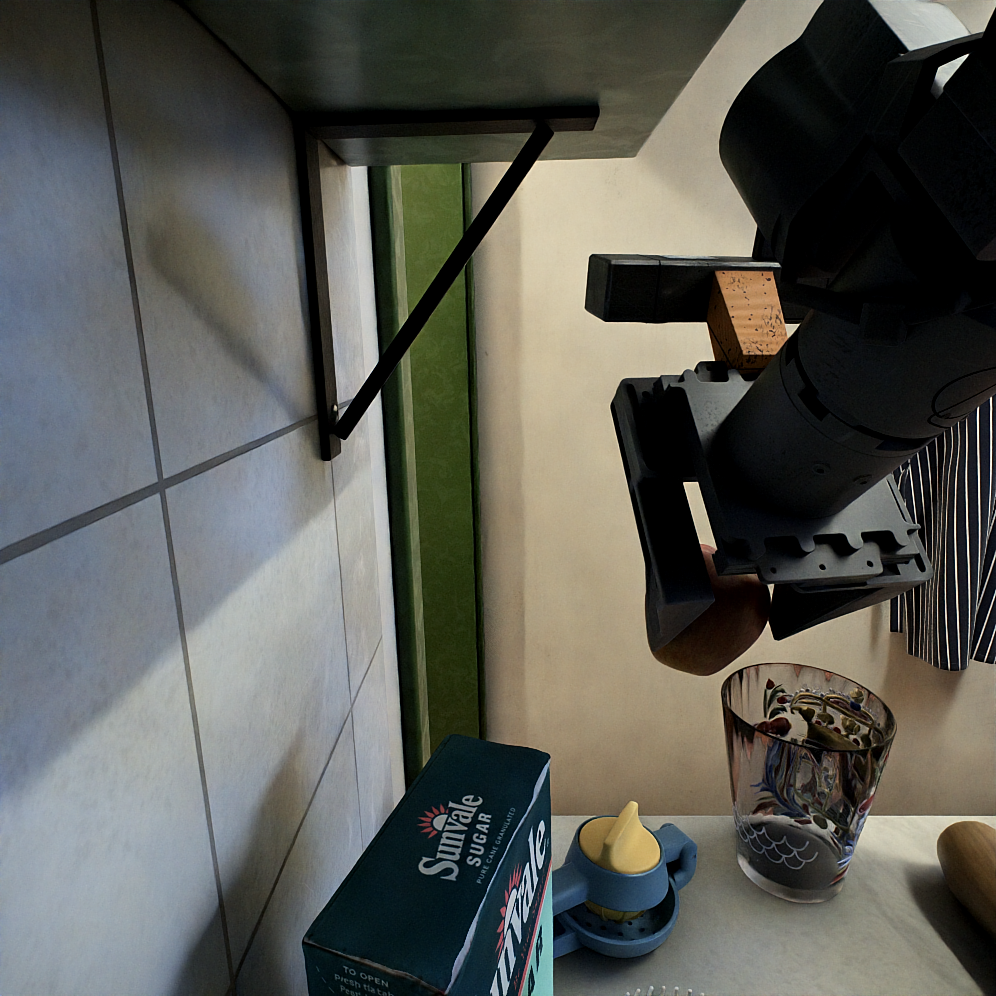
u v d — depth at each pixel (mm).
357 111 264
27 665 119
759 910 376
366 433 390
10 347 116
